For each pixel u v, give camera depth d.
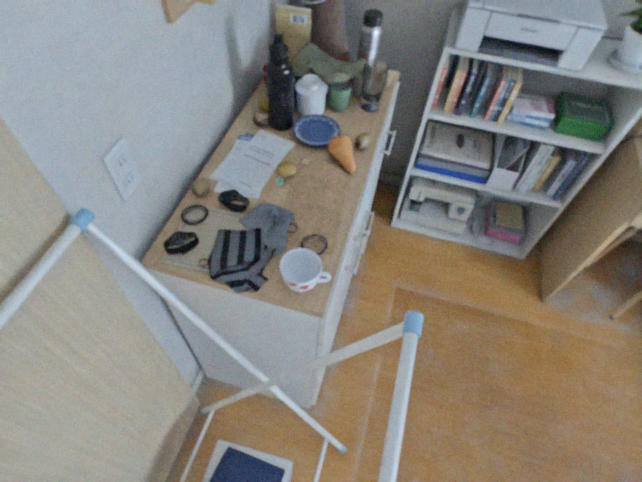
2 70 0.545
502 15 1.238
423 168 1.812
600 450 1.554
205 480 1.240
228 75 1.189
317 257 0.888
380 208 2.211
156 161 0.944
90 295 0.762
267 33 1.394
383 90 1.390
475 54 1.354
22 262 0.595
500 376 1.700
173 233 0.928
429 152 1.748
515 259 2.057
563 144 1.519
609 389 1.693
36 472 0.746
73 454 0.842
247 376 1.468
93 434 0.895
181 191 1.093
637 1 1.241
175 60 0.916
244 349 1.247
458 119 1.562
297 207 1.057
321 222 1.032
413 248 2.064
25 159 0.556
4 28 0.534
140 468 1.181
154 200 0.977
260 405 1.583
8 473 0.679
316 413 1.576
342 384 1.646
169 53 0.888
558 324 1.856
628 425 1.613
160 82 0.883
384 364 1.703
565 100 1.538
